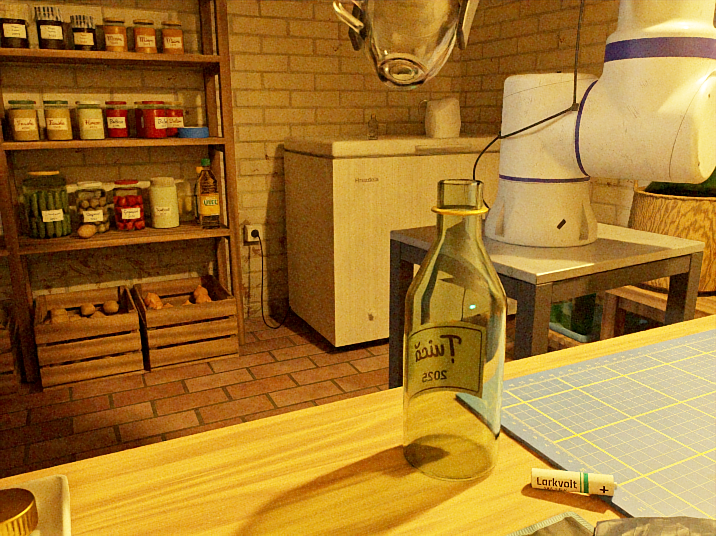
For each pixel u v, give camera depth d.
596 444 0.374
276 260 2.853
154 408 2.004
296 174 2.554
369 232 2.330
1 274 2.355
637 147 0.893
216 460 0.365
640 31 0.862
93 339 2.155
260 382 2.191
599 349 0.532
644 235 1.113
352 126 2.869
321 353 2.454
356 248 2.321
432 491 0.335
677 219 1.631
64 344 2.112
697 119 0.834
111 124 2.290
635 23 0.879
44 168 2.339
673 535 0.291
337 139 2.346
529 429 0.392
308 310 2.615
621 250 0.994
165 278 2.640
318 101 2.765
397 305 1.180
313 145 2.345
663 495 0.324
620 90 0.897
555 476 0.330
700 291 1.667
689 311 1.075
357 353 2.450
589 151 0.946
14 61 2.167
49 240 2.209
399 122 2.978
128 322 2.192
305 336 2.637
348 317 2.376
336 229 2.265
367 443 0.383
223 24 2.214
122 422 1.912
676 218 1.633
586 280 0.913
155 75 2.436
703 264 1.632
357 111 2.863
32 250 2.104
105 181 2.444
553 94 0.973
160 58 2.146
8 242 2.066
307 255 2.547
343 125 2.848
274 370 2.289
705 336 0.552
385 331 2.469
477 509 0.319
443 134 2.457
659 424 0.398
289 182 2.645
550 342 2.167
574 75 0.941
